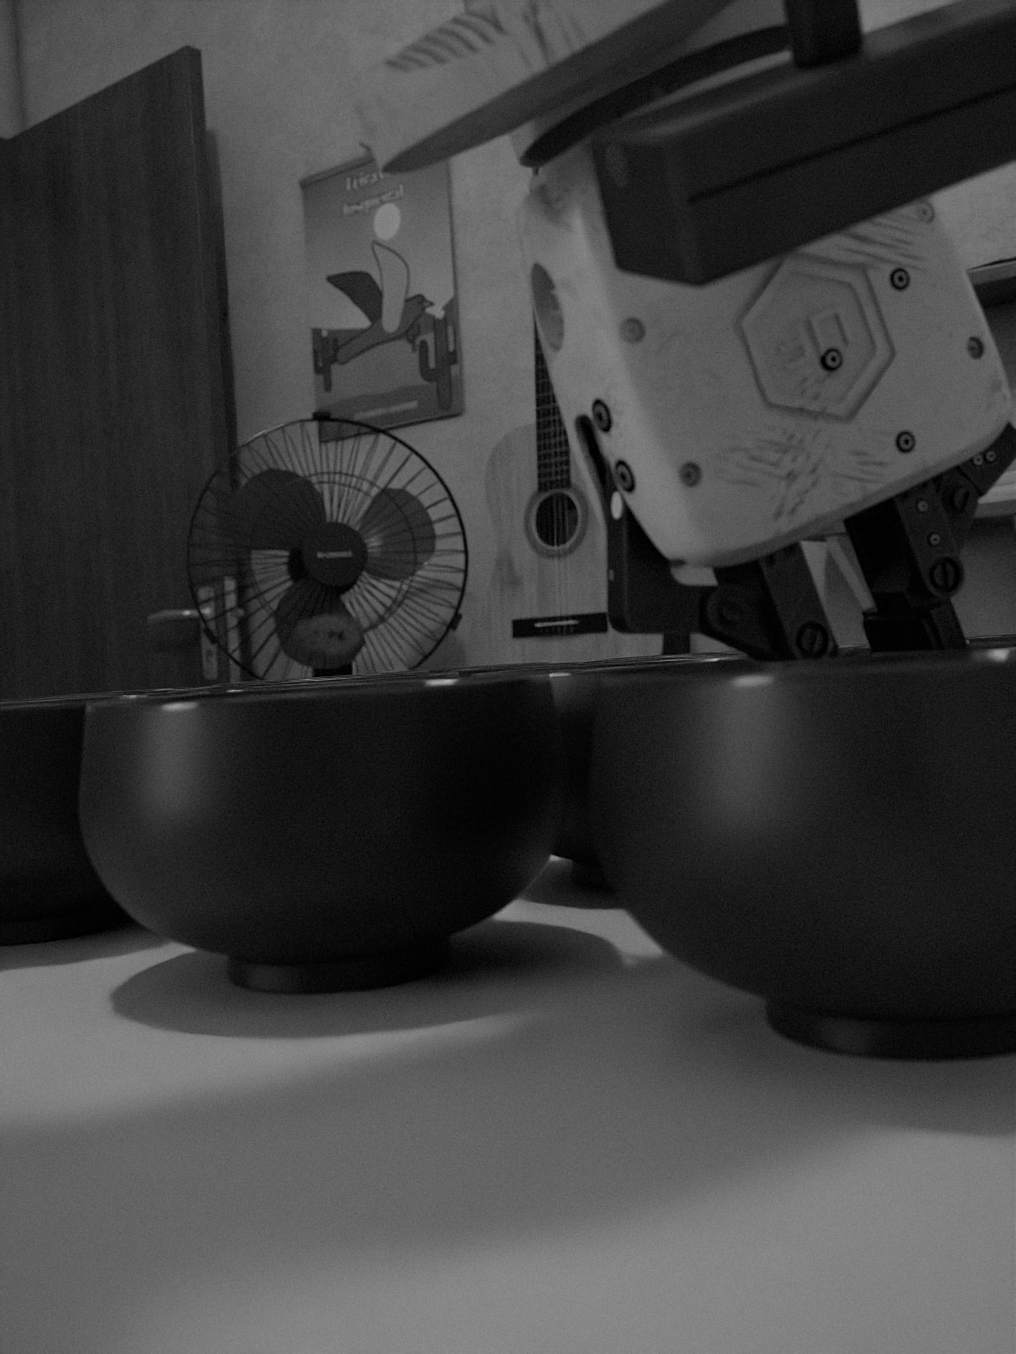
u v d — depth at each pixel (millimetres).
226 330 2822
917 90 238
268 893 288
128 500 2755
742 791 220
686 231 230
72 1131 231
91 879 388
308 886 287
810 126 232
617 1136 213
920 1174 190
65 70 3099
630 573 332
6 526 3039
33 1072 268
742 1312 154
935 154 244
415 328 2507
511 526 2221
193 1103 242
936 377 330
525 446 2204
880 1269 163
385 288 2546
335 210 2612
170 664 2696
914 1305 153
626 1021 278
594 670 398
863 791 210
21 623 3021
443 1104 233
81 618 2877
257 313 2765
